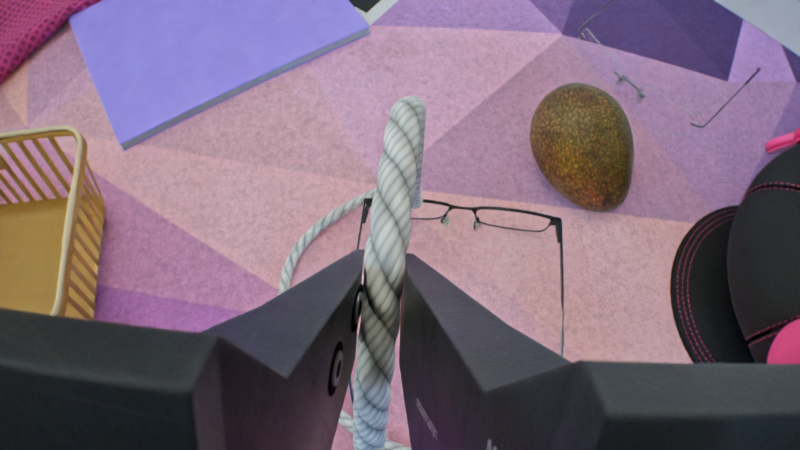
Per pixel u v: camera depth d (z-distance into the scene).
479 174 0.438
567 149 0.380
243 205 0.418
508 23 0.509
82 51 0.464
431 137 0.450
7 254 0.387
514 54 0.493
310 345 0.066
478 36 0.500
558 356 0.069
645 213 0.430
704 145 0.462
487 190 0.432
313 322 0.073
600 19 0.519
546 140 0.390
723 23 0.530
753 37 0.525
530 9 0.518
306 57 0.474
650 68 0.495
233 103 0.457
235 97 0.460
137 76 0.453
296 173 0.431
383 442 0.128
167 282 0.389
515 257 0.409
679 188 0.442
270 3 0.494
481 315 0.082
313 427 0.074
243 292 0.389
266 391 0.051
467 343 0.071
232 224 0.411
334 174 0.432
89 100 0.454
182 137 0.441
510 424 0.051
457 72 0.480
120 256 0.395
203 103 0.446
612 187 0.391
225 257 0.399
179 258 0.397
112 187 0.419
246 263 0.398
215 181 0.425
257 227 0.410
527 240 0.416
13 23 0.481
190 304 0.383
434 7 0.513
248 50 0.469
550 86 0.479
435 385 0.078
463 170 0.439
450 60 0.486
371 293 0.103
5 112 0.446
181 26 0.479
